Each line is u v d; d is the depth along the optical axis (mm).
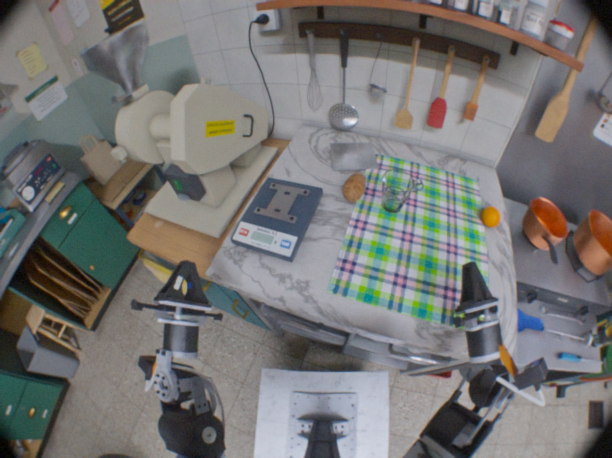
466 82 528
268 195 631
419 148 764
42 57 760
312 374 742
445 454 199
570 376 431
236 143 645
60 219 937
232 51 720
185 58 794
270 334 1283
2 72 551
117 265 1407
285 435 618
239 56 731
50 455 651
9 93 652
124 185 1342
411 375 1026
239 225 583
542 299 509
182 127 452
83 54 327
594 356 358
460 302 287
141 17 639
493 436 738
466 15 275
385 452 546
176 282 328
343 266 531
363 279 508
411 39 494
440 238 547
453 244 532
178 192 662
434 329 424
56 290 1100
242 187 786
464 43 432
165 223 767
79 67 940
